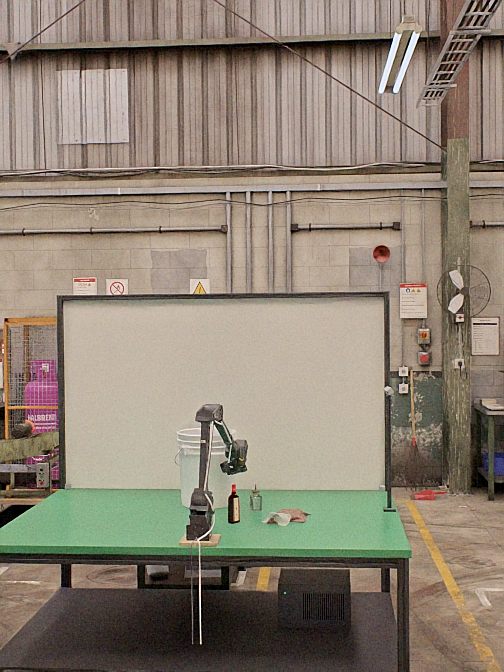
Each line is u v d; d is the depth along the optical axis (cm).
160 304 505.2
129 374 507.7
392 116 900.2
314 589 437.4
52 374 899.3
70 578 510.7
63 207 925.7
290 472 501.5
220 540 390.8
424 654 466.2
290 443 501.1
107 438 509.6
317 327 498.3
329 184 907.8
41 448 708.3
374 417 496.9
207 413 394.4
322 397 499.0
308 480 500.8
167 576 532.4
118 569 627.4
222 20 930.7
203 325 503.5
